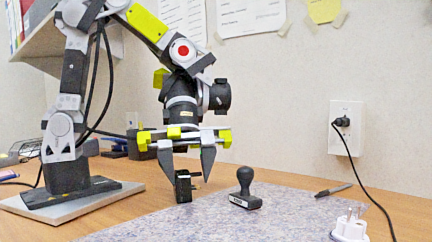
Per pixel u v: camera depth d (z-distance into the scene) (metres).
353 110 0.530
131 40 1.005
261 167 0.772
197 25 0.774
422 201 0.480
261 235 0.369
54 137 0.475
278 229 0.385
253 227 0.394
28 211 0.450
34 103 1.744
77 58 0.446
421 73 0.445
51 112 0.468
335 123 0.512
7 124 1.651
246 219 0.422
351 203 0.475
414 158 0.499
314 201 0.490
